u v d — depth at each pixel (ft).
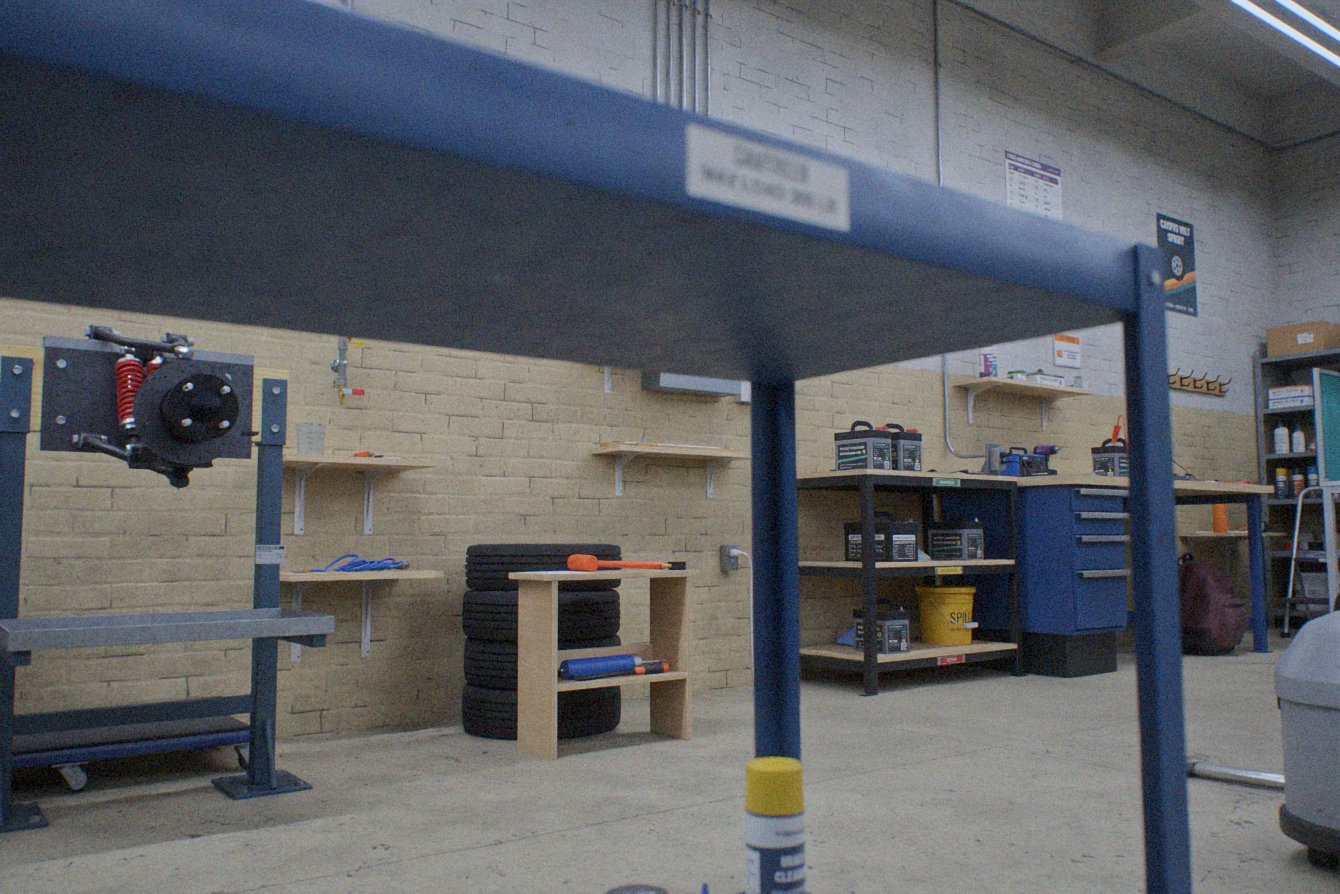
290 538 10.681
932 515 16.337
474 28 12.347
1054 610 14.876
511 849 6.657
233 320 2.972
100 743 8.436
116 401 7.920
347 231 2.123
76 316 9.684
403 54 1.669
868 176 2.297
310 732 10.661
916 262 2.381
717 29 14.600
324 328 3.089
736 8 14.840
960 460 17.049
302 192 1.885
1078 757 9.381
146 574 9.876
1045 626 14.979
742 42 14.862
